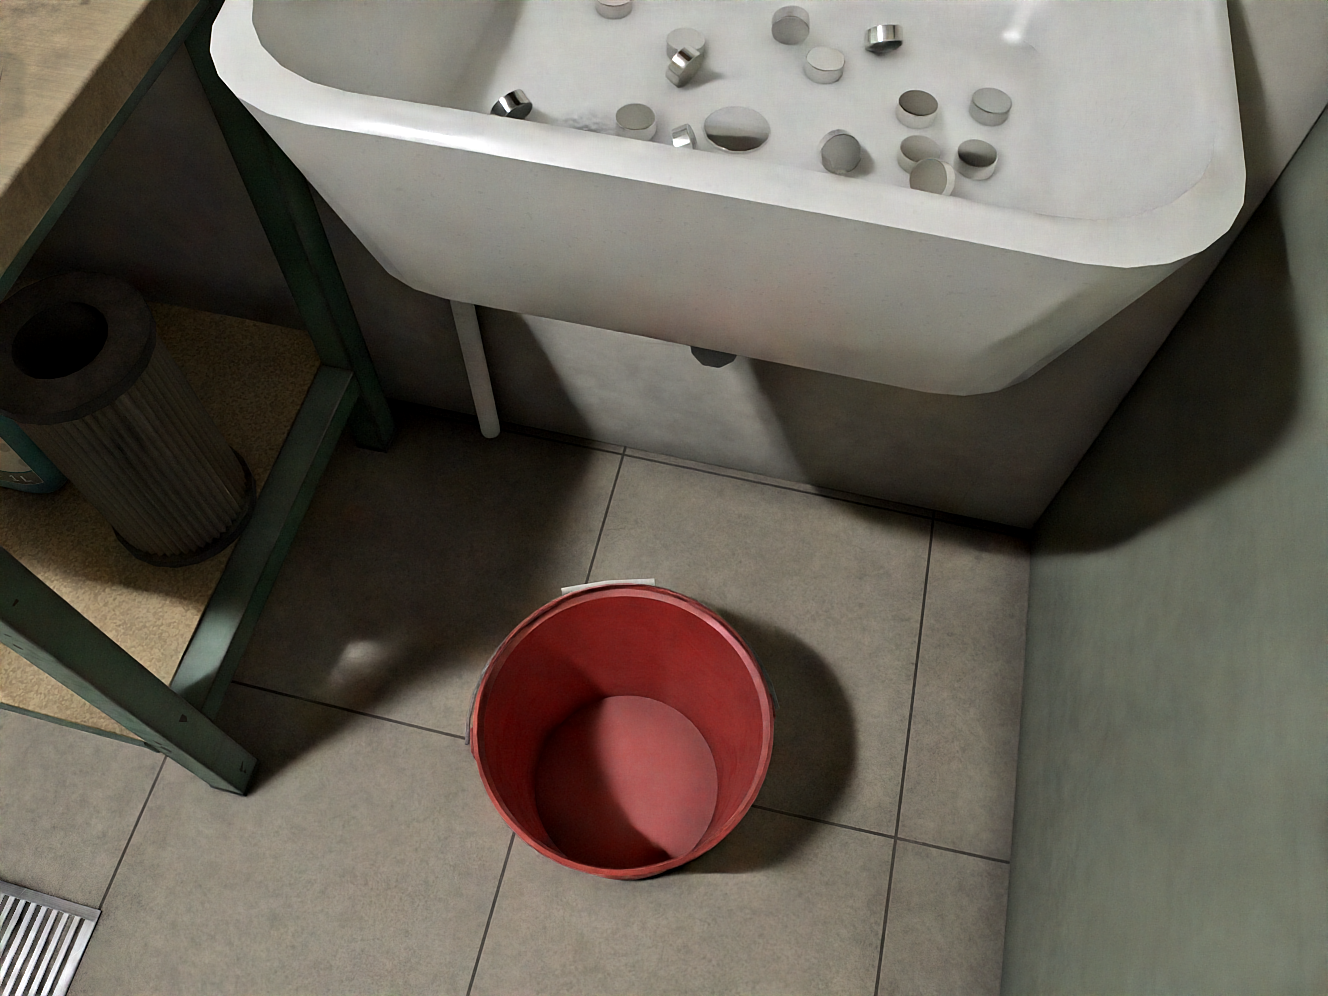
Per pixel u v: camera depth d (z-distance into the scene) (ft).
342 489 4.232
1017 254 1.309
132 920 3.403
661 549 4.131
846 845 3.585
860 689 3.864
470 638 3.929
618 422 4.207
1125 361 3.223
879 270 1.420
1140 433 3.174
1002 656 3.939
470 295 1.785
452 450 4.334
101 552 3.422
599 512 4.206
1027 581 4.096
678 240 1.465
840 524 4.203
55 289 2.800
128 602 3.337
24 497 3.517
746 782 3.091
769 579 4.077
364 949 3.383
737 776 3.315
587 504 4.223
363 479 4.257
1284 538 2.163
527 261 1.624
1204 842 2.227
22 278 3.995
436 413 4.423
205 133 3.260
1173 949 2.254
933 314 1.498
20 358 2.741
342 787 3.643
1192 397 2.819
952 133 1.989
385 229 1.628
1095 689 3.105
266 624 3.937
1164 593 2.741
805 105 2.017
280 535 3.490
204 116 3.193
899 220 1.313
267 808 3.600
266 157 2.911
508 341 3.889
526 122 1.364
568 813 3.609
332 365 3.815
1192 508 2.673
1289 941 1.823
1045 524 4.026
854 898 3.499
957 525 4.213
